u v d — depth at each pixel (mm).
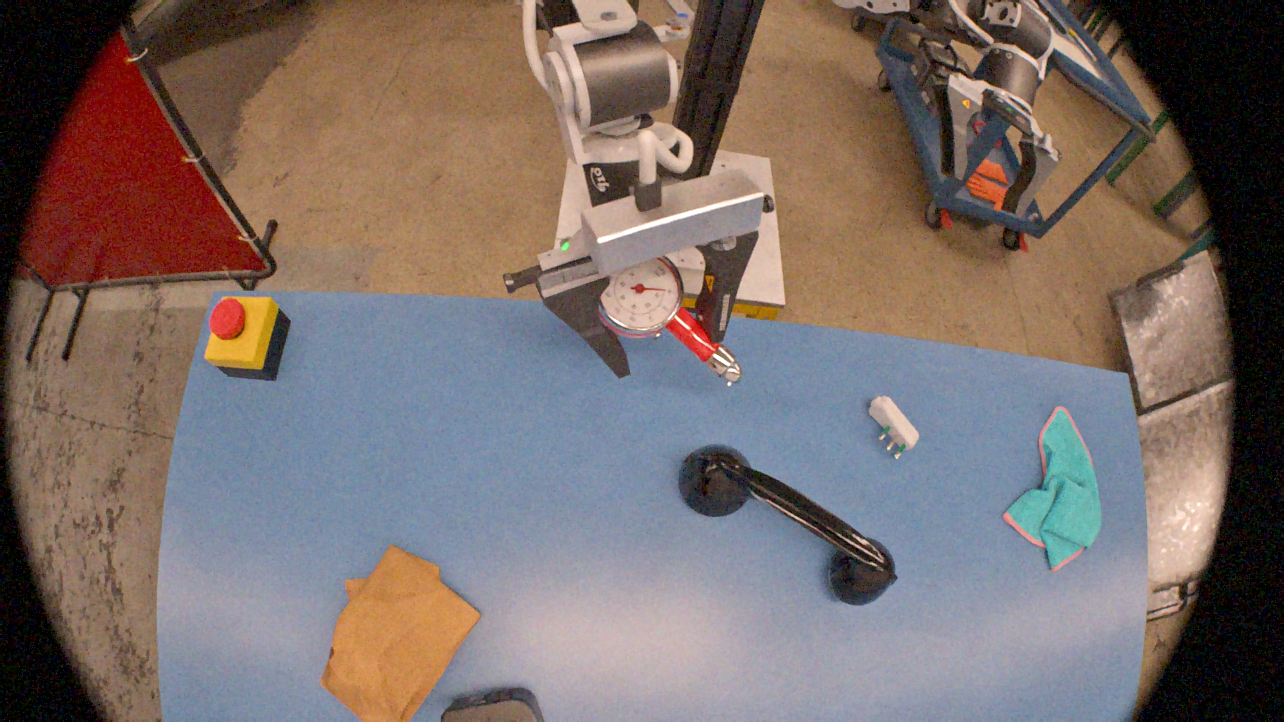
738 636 453
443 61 1666
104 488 1062
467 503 476
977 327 1462
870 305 1443
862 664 448
